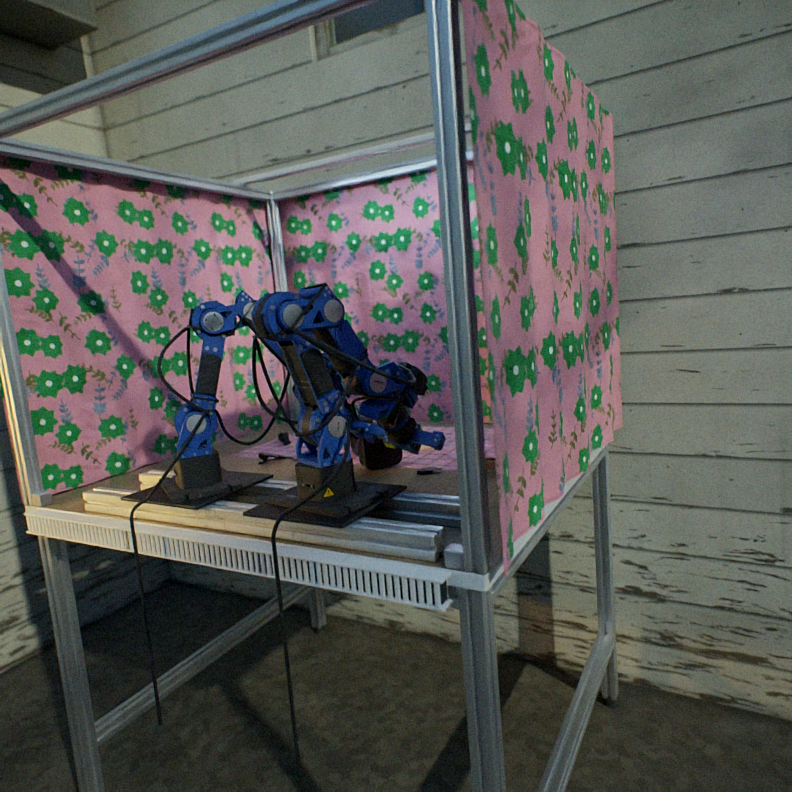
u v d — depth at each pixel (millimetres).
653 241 1563
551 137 1054
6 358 1282
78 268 1465
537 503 966
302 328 949
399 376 1079
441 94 730
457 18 725
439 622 2090
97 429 1513
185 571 2712
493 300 802
